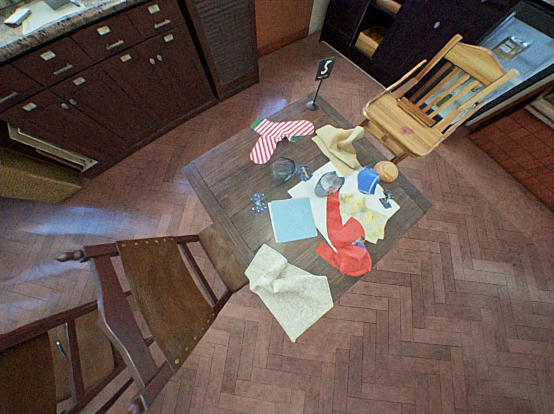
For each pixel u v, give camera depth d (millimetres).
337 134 560
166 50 992
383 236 517
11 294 1108
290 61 1815
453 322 1068
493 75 541
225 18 1038
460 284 1140
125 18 768
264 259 495
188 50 1069
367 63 1682
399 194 558
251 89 1681
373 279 1158
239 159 594
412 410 927
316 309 455
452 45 574
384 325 1071
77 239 1234
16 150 908
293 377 988
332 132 567
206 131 1524
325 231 517
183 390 962
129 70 955
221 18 1027
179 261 559
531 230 1255
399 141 594
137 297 352
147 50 930
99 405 928
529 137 1191
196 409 934
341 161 585
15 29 631
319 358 1019
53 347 648
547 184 1245
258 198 538
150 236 1245
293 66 1790
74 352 537
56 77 776
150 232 1254
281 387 972
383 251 503
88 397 513
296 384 976
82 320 681
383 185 567
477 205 1319
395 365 1001
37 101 797
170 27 907
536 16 762
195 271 610
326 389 967
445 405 931
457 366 991
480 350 1015
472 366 989
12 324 1050
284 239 511
